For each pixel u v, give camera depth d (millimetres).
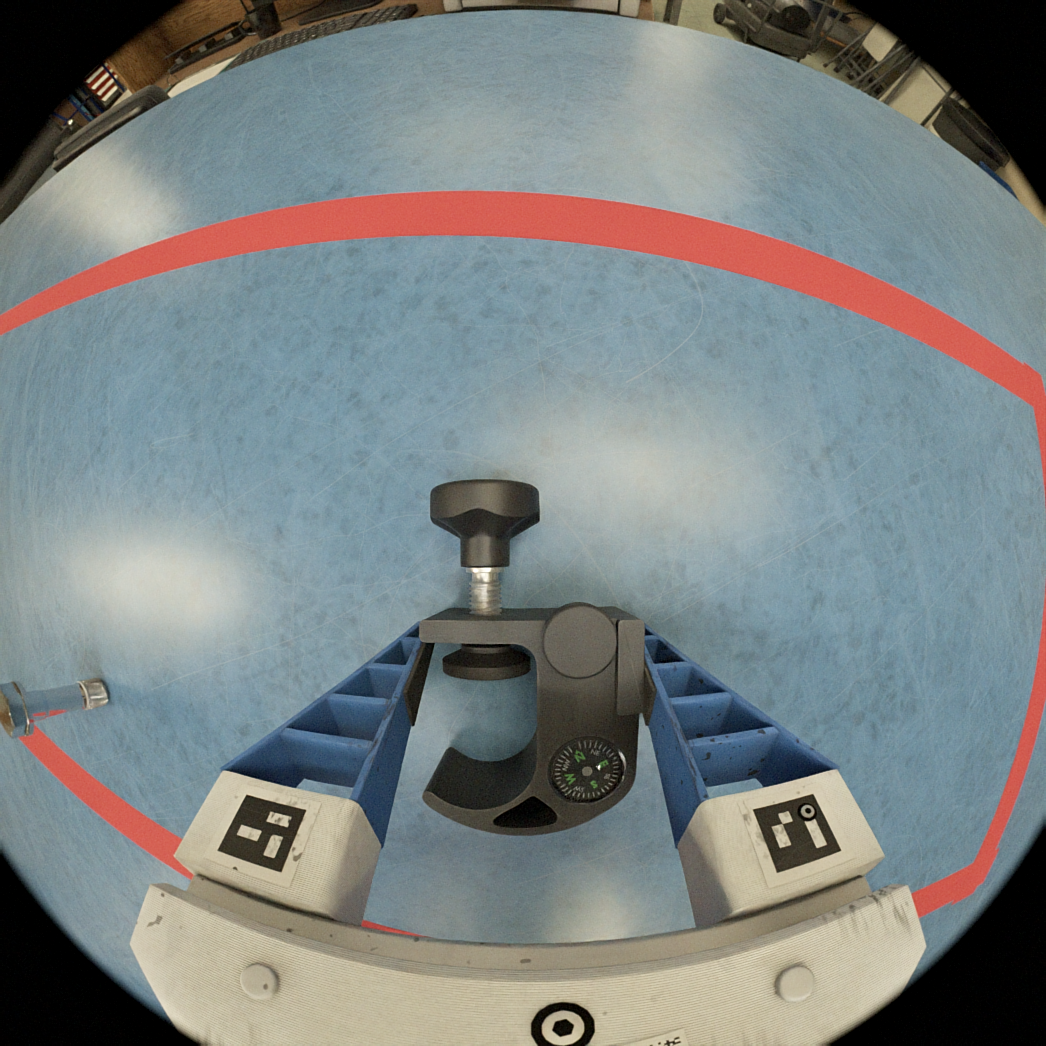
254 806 57
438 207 166
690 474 146
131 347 172
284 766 78
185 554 154
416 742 140
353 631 146
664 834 130
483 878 131
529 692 140
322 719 89
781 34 1055
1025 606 124
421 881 132
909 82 827
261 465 156
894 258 152
